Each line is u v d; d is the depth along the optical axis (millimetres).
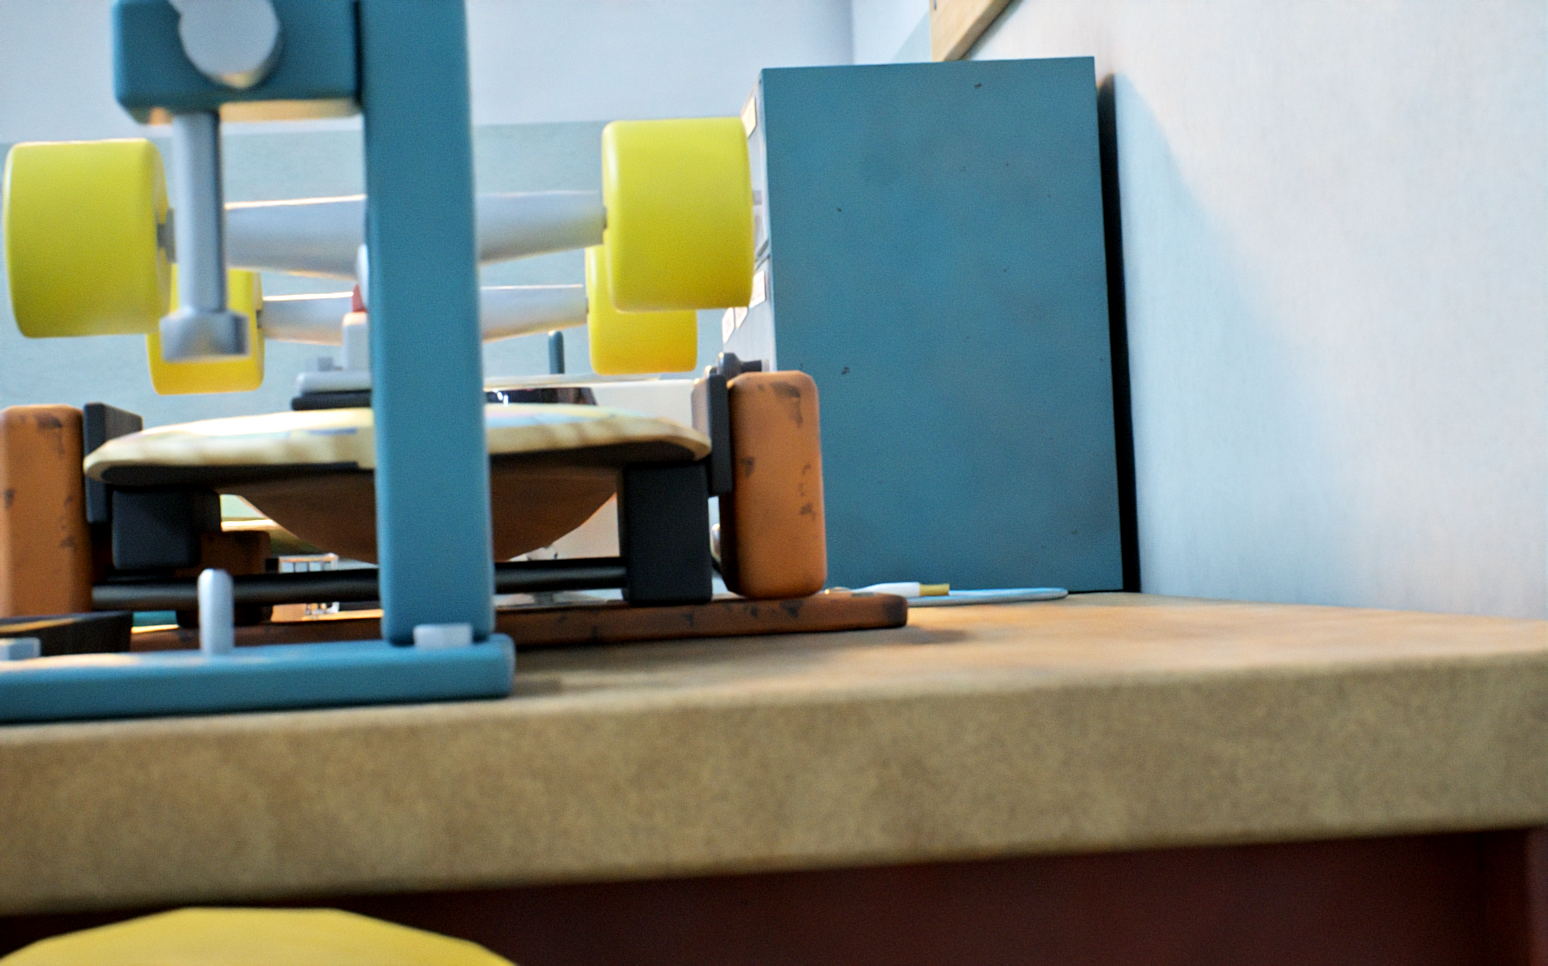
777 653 996
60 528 1171
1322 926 824
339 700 761
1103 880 820
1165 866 822
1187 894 822
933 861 817
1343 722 765
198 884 741
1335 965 824
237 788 743
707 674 862
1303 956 823
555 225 1053
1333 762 764
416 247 809
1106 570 1650
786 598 1224
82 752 741
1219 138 1425
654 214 1035
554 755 749
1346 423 1225
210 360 827
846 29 2961
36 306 1026
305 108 822
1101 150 1714
